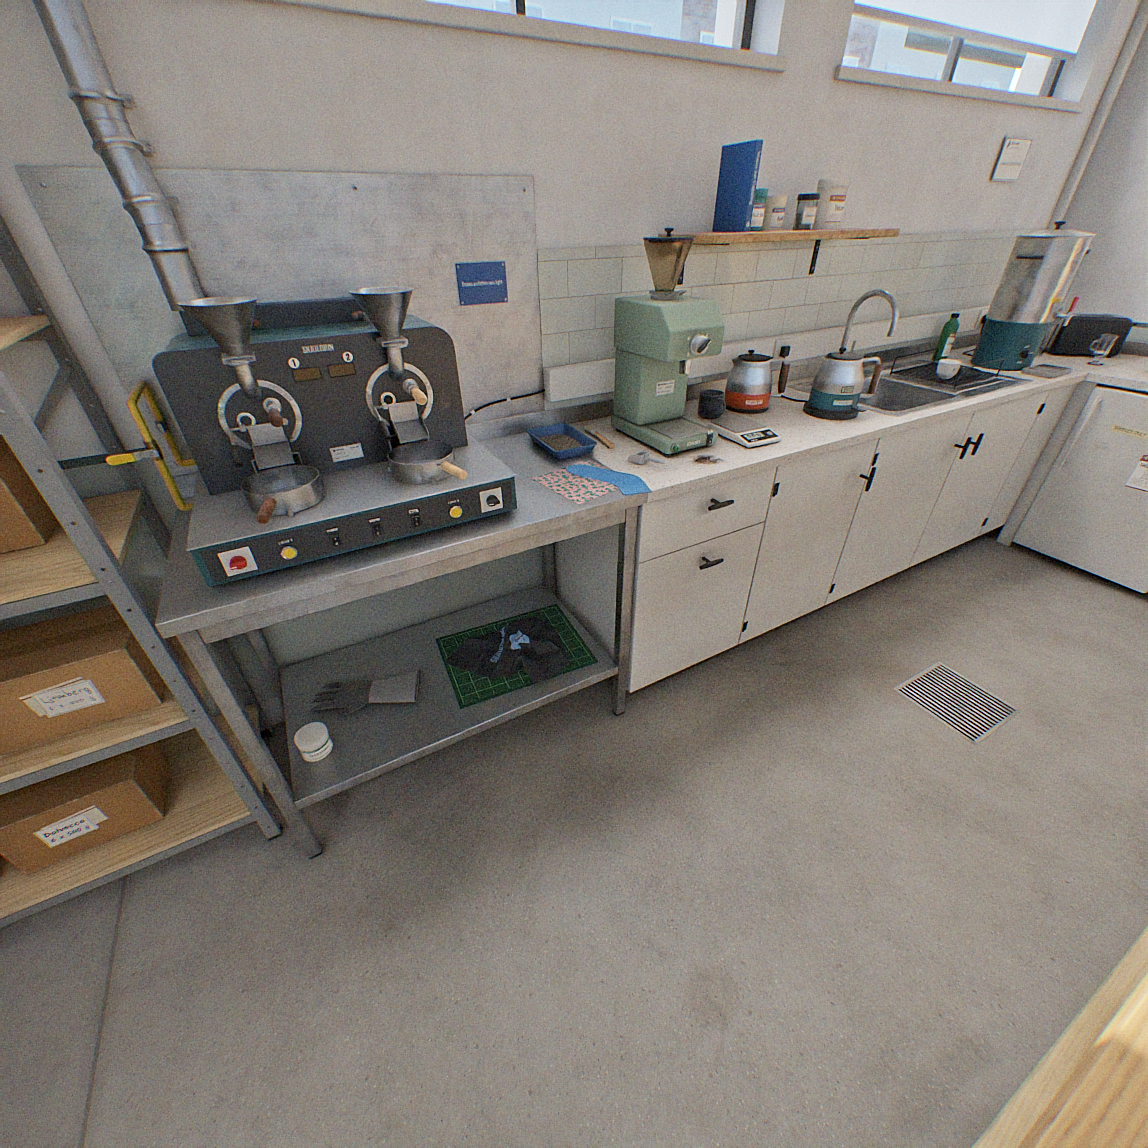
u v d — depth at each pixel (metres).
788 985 1.211
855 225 2.046
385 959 1.267
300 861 1.467
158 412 1.236
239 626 1.046
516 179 1.396
